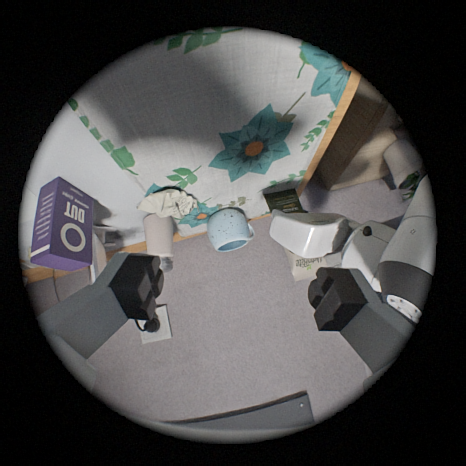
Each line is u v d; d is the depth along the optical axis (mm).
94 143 180
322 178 569
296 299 467
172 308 478
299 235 243
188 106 175
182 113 180
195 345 444
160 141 204
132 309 56
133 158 215
